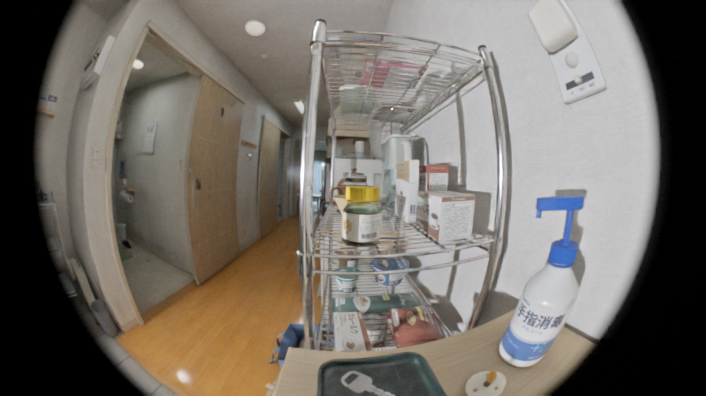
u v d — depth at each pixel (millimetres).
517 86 238
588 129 101
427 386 72
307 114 252
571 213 83
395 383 85
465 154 428
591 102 91
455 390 57
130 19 412
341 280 518
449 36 457
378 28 1406
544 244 159
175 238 1328
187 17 941
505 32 236
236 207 2154
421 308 349
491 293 242
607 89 59
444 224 281
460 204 283
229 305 1034
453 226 280
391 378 93
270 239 2841
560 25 89
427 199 349
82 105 324
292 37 1533
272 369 534
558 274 72
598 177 83
